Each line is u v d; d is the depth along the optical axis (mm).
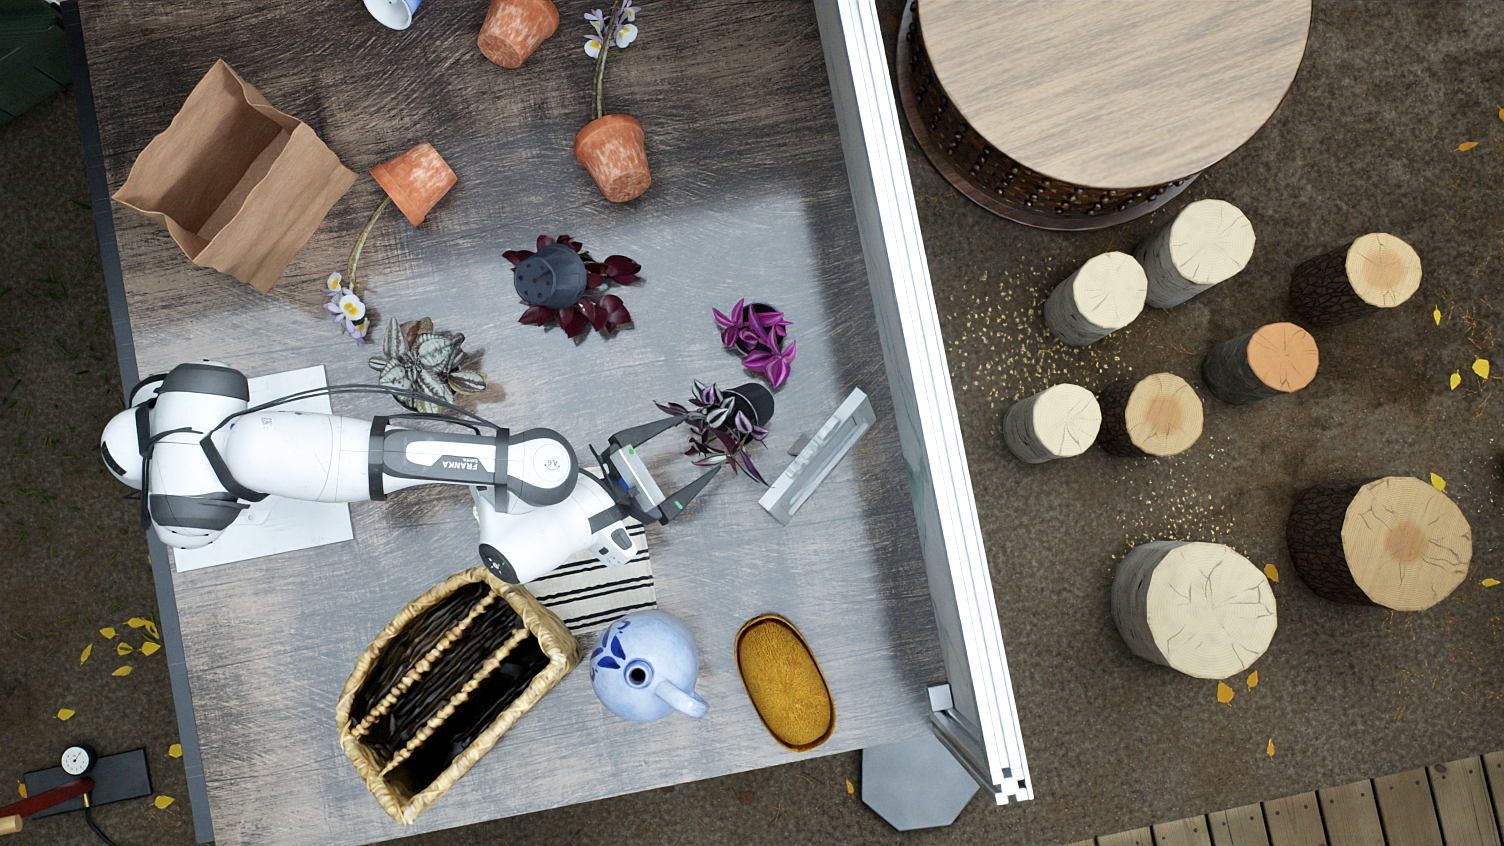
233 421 2028
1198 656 3171
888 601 2676
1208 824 3489
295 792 2653
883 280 2492
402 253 2717
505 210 2723
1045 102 3120
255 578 2678
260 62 2741
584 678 2666
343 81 2738
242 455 1964
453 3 2748
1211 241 3230
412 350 2568
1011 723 1987
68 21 2749
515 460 2058
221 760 2656
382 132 2732
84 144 2733
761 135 2732
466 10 2748
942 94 3261
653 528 2684
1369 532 3187
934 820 3443
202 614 2673
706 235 2720
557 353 2705
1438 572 3185
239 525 2675
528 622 2460
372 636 2671
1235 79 3123
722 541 2683
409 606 2558
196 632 2671
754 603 2676
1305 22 3132
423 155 2631
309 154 2470
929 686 2640
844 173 2728
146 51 2742
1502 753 3484
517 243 2719
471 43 2743
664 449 2694
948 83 3122
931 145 3565
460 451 2036
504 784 2654
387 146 2730
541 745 2659
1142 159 3112
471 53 2742
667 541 2683
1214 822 3473
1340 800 3477
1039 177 3238
